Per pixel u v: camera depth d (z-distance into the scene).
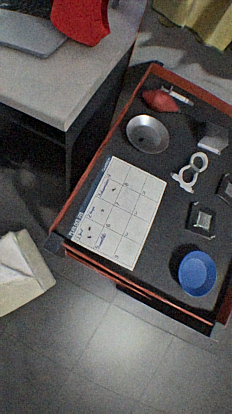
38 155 1.341
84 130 0.550
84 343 1.031
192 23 0.336
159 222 0.419
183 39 0.430
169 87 0.530
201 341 1.028
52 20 0.357
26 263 0.985
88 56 0.418
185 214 0.425
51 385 0.957
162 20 0.393
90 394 0.944
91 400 0.933
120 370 0.987
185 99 0.504
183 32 0.415
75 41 0.434
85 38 0.384
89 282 1.128
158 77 0.540
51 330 1.048
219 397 0.915
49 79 0.394
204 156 0.455
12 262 0.982
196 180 0.449
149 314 1.079
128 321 1.068
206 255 0.381
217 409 0.891
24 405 0.915
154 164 0.457
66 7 0.322
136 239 0.407
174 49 0.468
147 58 0.536
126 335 1.046
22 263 0.983
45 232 1.202
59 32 0.420
